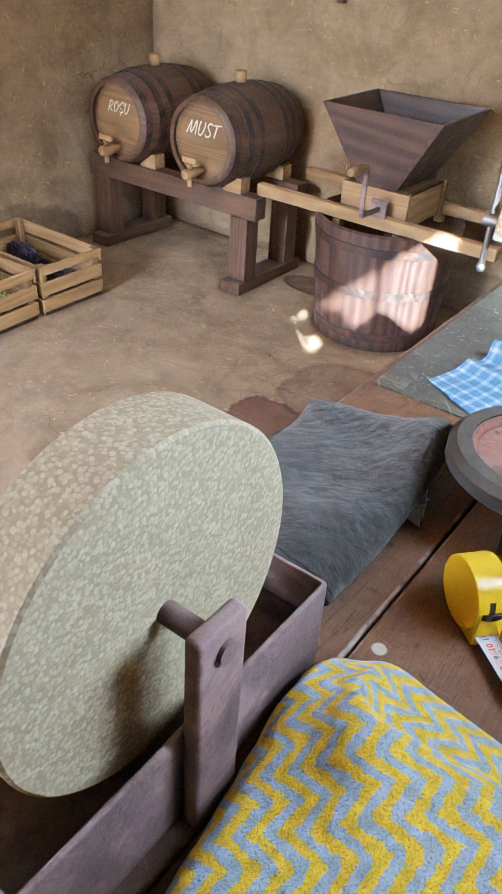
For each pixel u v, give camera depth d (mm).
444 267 2651
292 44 3065
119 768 431
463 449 661
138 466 329
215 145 2867
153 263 3368
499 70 2634
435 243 2469
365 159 2517
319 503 652
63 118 3248
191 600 421
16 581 309
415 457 702
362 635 594
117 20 3273
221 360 2669
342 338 2808
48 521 315
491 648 578
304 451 732
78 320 2863
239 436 391
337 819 417
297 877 402
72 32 3118
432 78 2786
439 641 588
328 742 446
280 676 510
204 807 451
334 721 456
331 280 2707
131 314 2931
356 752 434
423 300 2685
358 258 2582
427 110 2645
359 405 870
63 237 3052
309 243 3439
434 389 905
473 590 570
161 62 3503
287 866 406
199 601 429
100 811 376
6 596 310
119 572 350
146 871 435
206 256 3472
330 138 3145
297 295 3169
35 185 3267
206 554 414
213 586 436
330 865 404
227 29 3217
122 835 402
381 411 862
